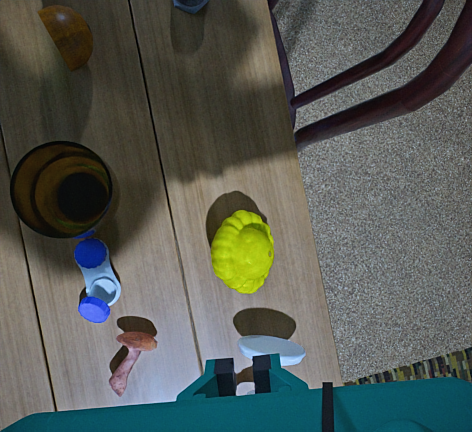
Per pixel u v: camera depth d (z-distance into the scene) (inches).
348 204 50.47
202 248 18.43
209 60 18.73
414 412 7.04
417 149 51.93
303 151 49.89
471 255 52.51
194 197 18.45
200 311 18.34
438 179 52.20
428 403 7.20
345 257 50.21
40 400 17.32
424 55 52.44
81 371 17.58
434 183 52.11
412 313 51.18
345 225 50.34
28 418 7.84
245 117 18.88
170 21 18.54
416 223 51.61
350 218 50.45
